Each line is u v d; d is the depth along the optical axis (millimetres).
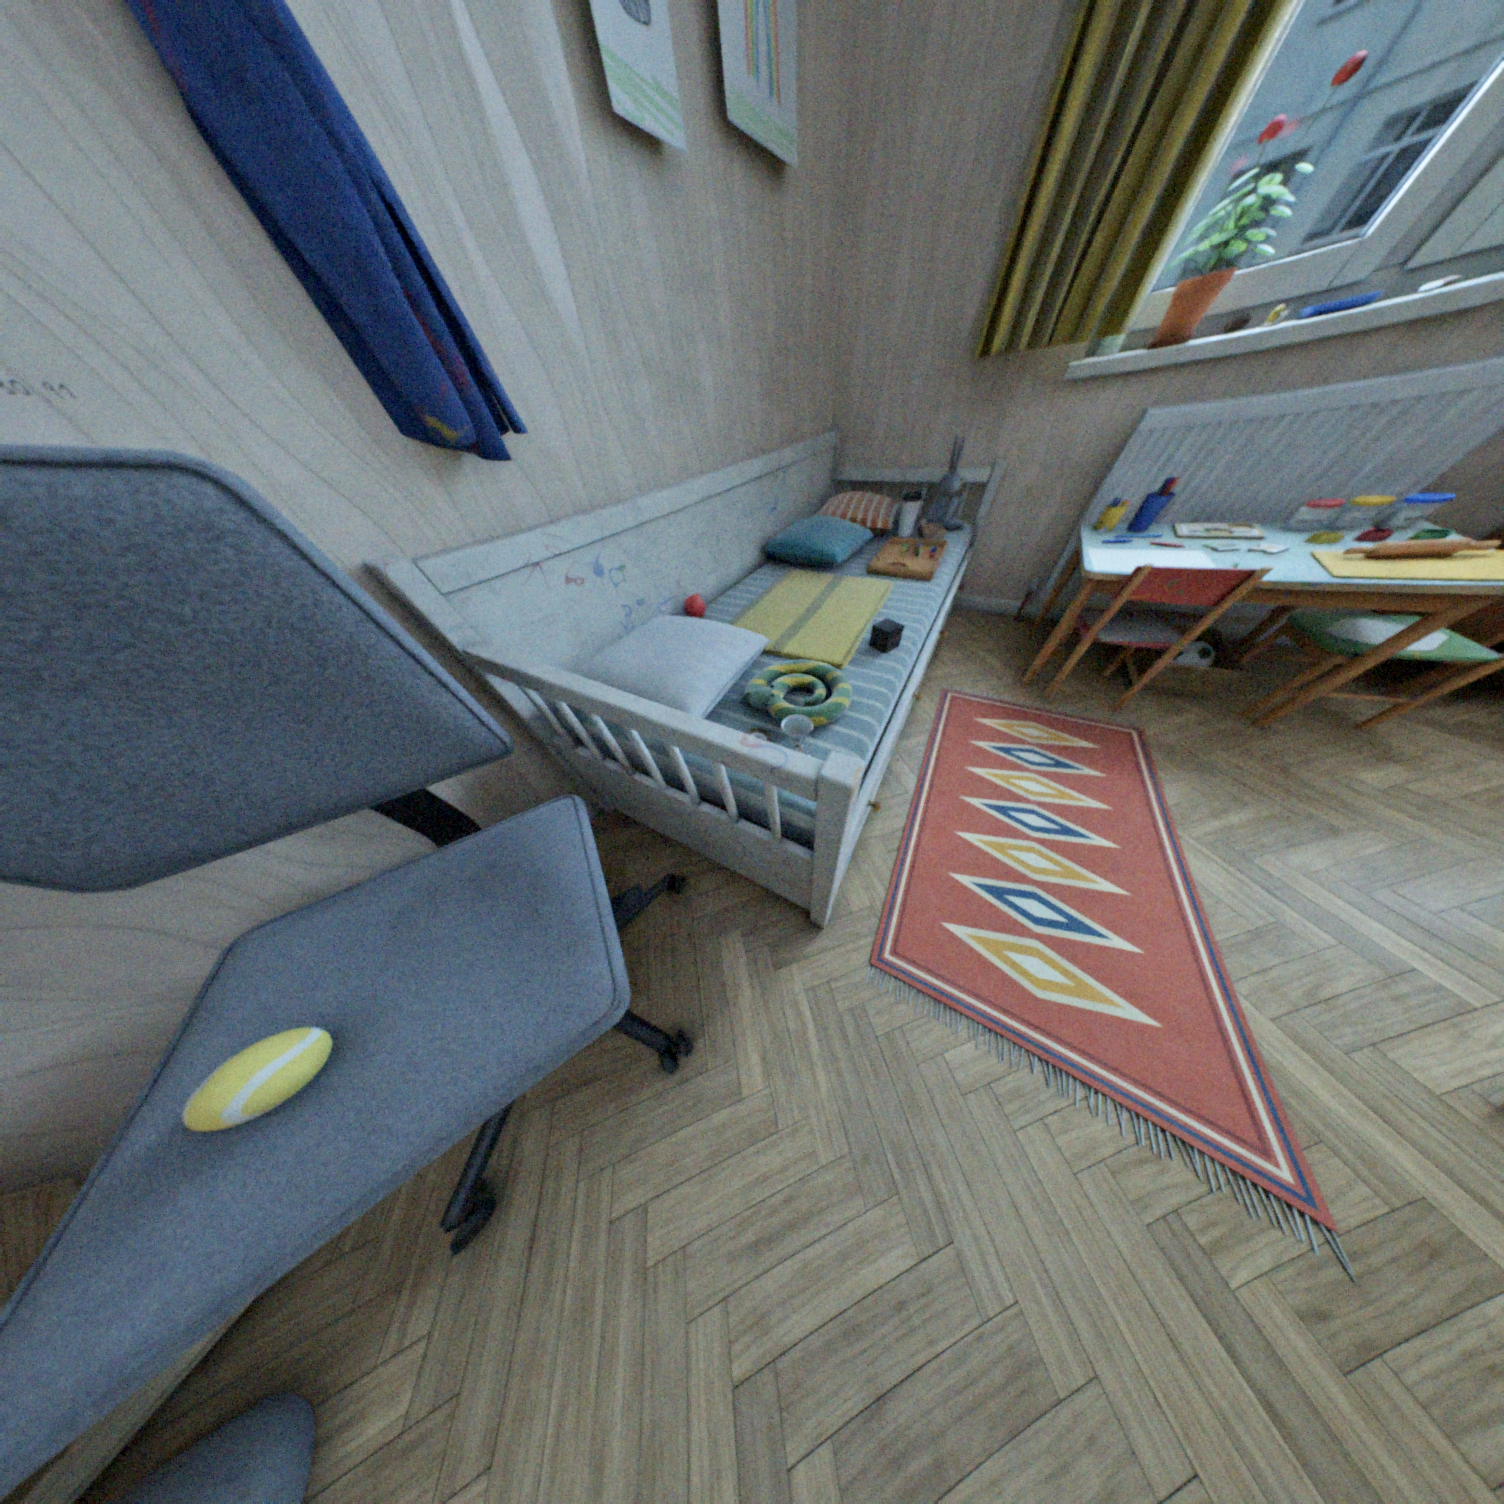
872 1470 466
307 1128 369
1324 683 1089
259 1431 494
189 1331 319
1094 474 1418
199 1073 410
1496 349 1052
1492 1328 533
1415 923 822
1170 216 1039
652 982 787
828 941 822
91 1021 520
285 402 475
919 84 1122
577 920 486
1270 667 1430
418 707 456
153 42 387
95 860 408
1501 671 1337
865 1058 683
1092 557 1163
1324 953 785
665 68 700
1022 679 1475
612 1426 491
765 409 1229
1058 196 1085
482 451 584
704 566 1132
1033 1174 590
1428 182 1045
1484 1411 502
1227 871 900
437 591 589
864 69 1148
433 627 605
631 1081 682
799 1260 548
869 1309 523
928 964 777
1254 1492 466
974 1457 469
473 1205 570
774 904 886
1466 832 956
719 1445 479
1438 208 1067
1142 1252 549
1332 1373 506
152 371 418
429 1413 511
